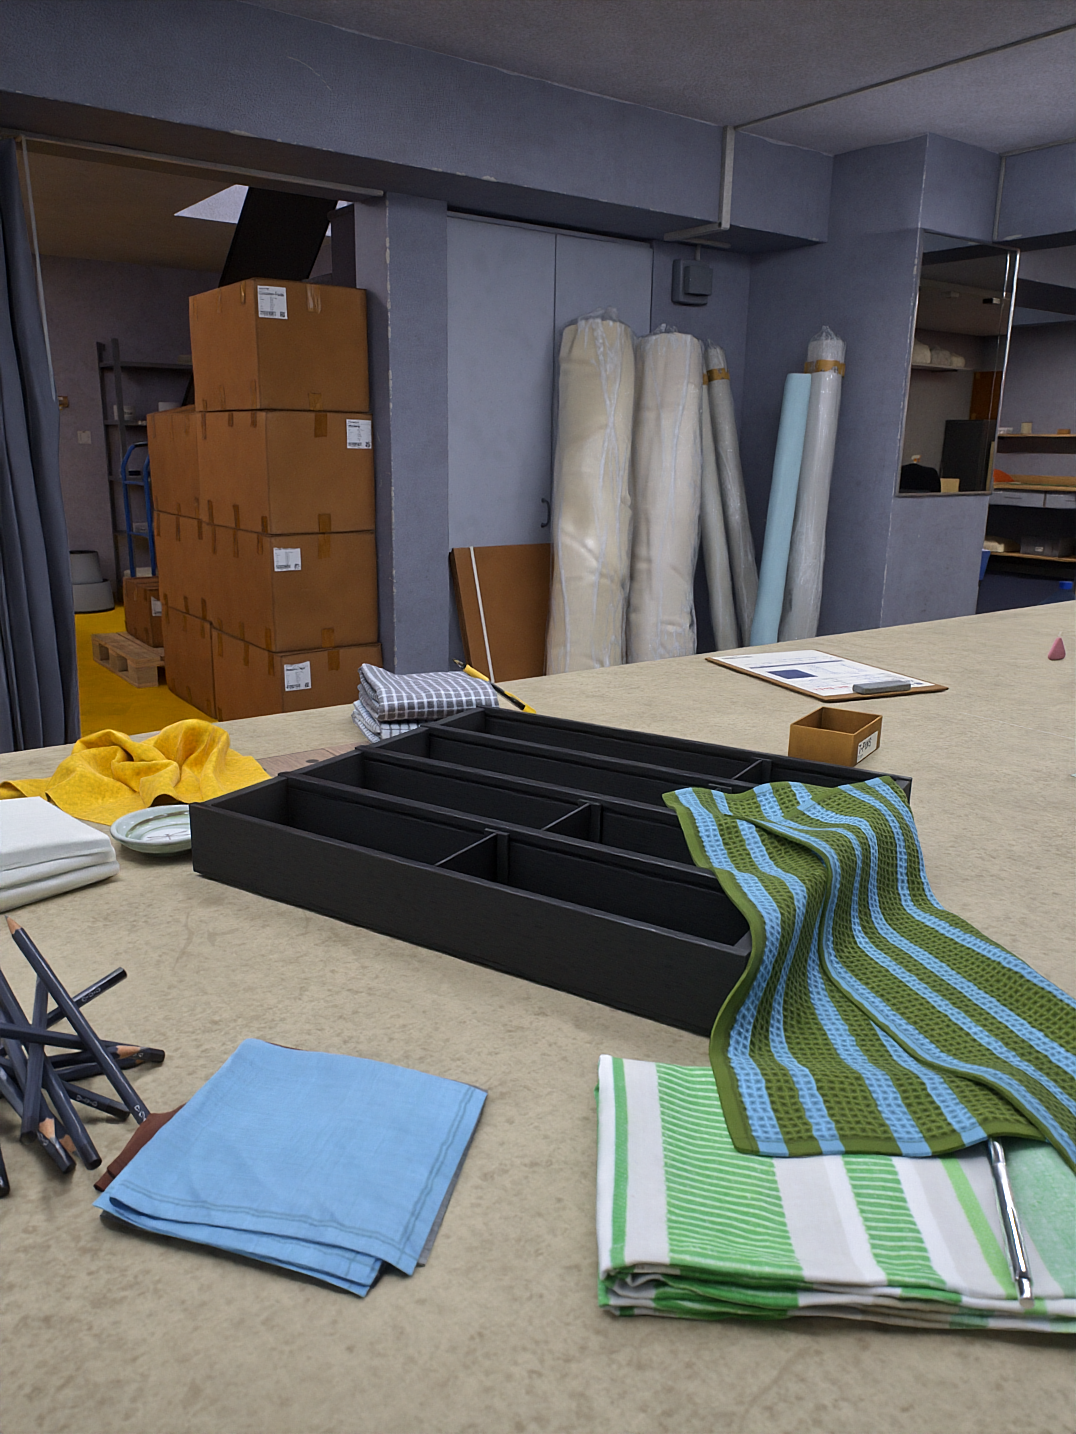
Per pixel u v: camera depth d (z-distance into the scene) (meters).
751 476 4.914
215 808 0.865
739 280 4.732
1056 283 5.454
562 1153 0.549
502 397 4.138
